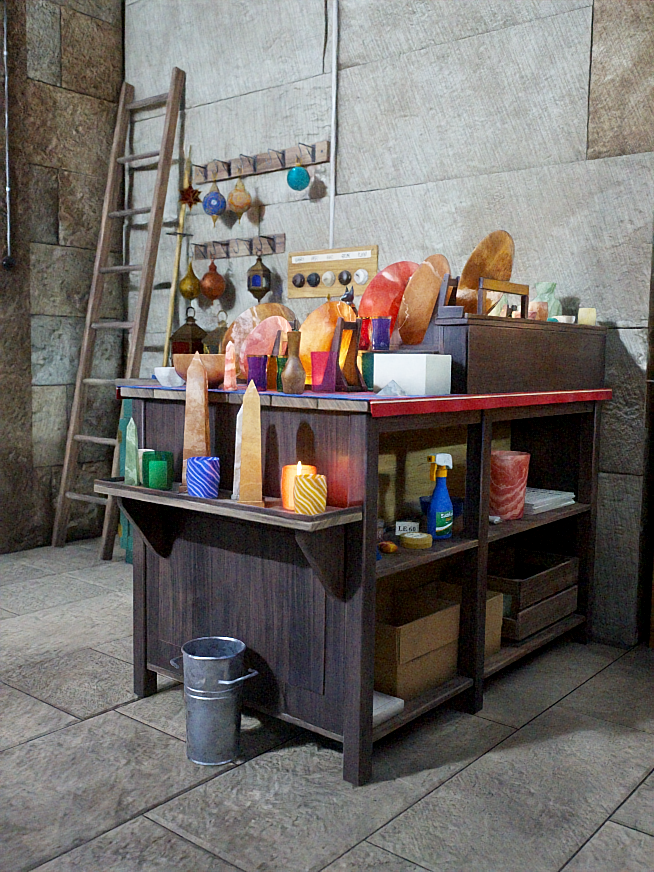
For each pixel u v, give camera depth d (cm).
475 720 225.3
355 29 344.2
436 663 220.8
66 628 295.4
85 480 436.7
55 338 417.5
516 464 249.3
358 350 231.3
